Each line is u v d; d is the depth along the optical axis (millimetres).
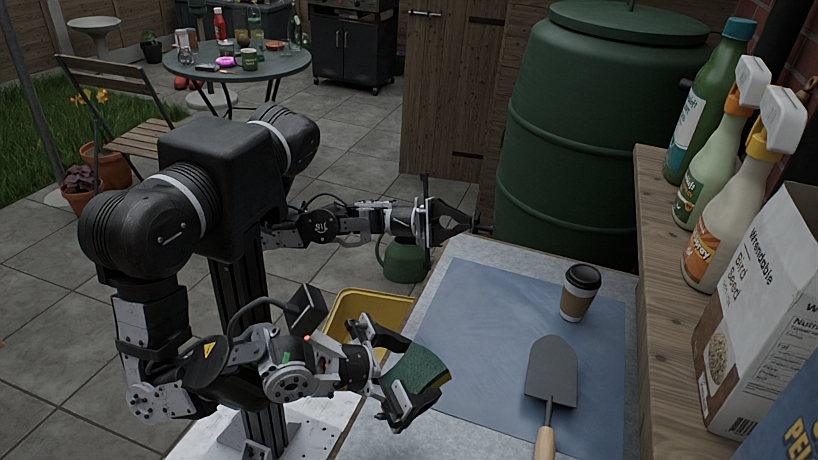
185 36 2553
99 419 1645
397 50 4923
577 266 919
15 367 1789
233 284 782
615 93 1300
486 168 2301
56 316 2012
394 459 695
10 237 2422
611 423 765
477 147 3022
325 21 4199
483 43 2680
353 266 2415
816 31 962
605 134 1353
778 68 1028
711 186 637
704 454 398
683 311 543
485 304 974
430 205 859
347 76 4399
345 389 579
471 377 823
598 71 1294
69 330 1955
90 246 548
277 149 739
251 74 2486
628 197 1452
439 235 874
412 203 2940
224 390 556
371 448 707
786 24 981
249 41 2871
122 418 1654
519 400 791
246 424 1004
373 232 931
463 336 899
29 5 3797
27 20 3814
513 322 937
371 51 4200
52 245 2392
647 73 1263
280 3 4855
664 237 666
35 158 2943
